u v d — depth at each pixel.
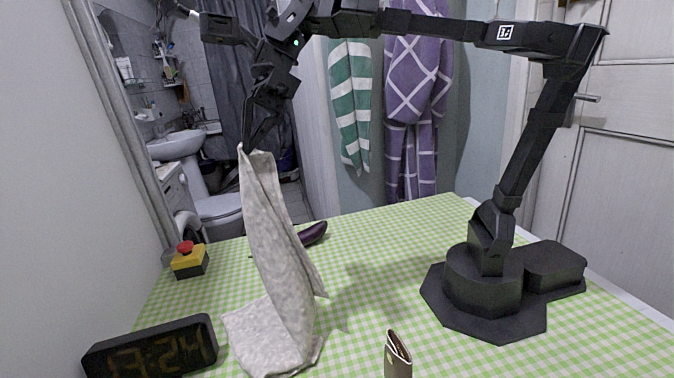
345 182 1.232
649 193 0.685
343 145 1.130
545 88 0.395
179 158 2.366
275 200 0.420
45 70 0.487
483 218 0.480
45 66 0.488
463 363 0.426
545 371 0.398
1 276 0.349
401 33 0.375
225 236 1.953
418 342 0.468
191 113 3.272
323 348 0.482
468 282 0.473
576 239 0.897
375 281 0.613
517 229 0.714
